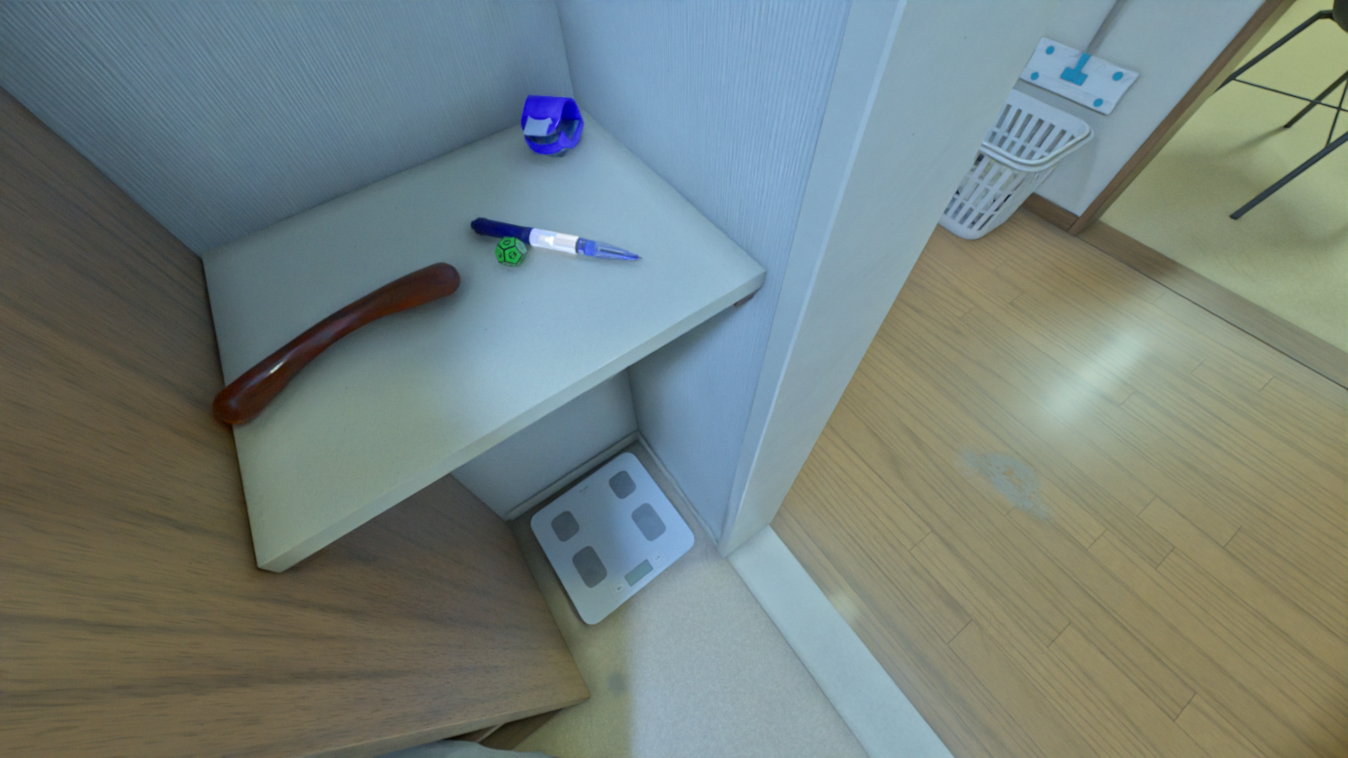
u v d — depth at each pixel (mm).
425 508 609
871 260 344
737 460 655
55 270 251
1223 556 998
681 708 913
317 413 316
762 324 413
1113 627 942
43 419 200
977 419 1194
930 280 1445
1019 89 1439
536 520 1097
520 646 665
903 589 1000
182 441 269
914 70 217
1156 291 1373
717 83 308
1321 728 843
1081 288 1395
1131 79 1216
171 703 185
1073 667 911
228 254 408
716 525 978
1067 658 919
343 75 387
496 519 1017
